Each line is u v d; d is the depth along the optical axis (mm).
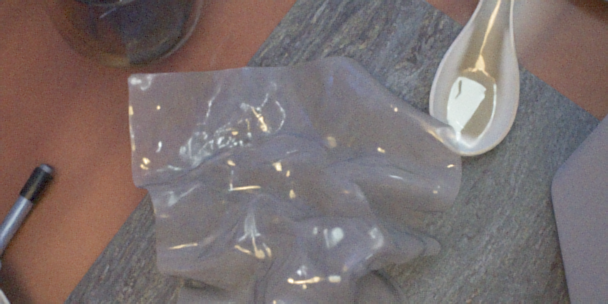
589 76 633
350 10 639
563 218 579
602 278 520
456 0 643
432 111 609
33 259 604
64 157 618
